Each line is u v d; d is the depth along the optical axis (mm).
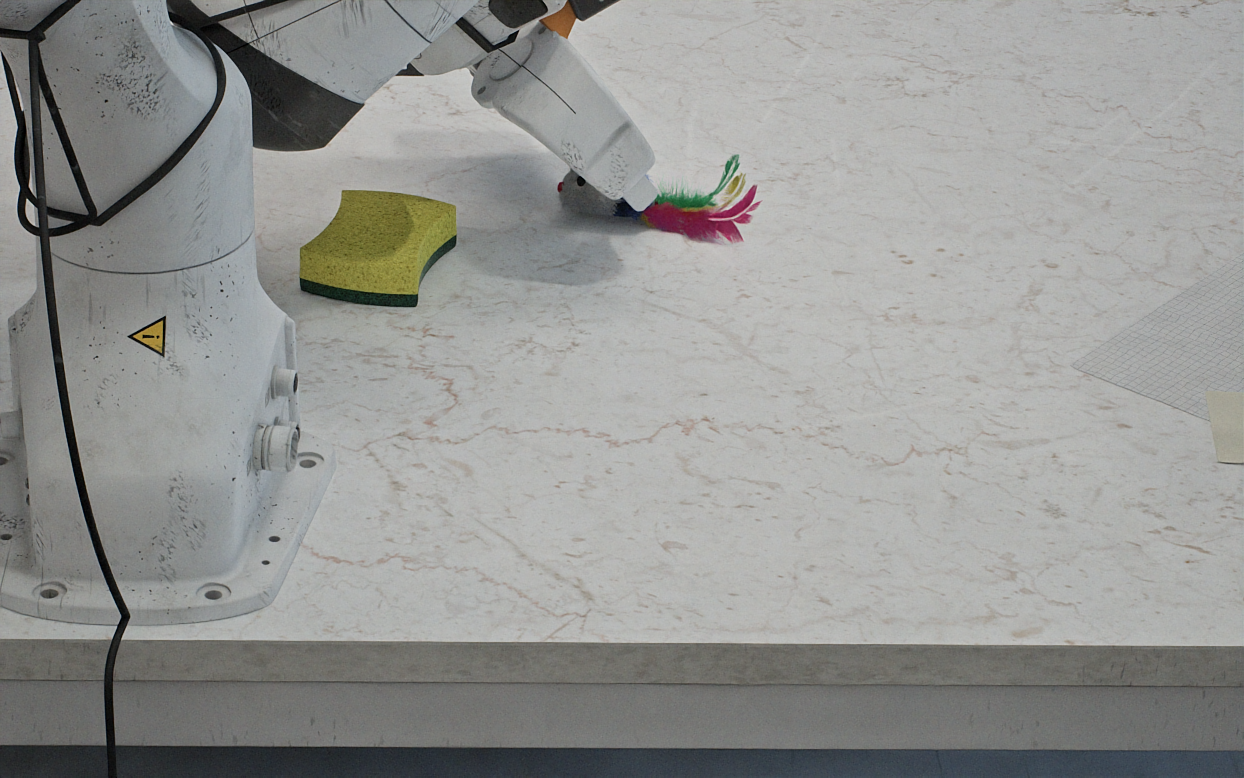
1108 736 1805
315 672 1761
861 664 1768
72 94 1721
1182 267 2120
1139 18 2438
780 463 1911
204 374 1784
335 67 1927
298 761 2673
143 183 1746
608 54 2364
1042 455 1925
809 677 1770
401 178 2196
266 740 1792
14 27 1679
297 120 1934
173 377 1777
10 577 1777
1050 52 2385
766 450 1922
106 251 1771
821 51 2377
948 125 2282
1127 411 1969
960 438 1939
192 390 1778
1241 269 2119
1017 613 1789
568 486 1884
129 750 2679
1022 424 1954
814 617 1781
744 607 1788
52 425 1772
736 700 1788
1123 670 1774
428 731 1792
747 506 1872
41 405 1782
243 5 1928
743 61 2360
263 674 1760
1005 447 1932
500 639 1757
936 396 1978
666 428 1940
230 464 1771
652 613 1781
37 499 1764
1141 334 2045
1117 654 1769
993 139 2266
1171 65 2372
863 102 2309
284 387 1836
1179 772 2690
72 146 1745
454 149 2233
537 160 2223
